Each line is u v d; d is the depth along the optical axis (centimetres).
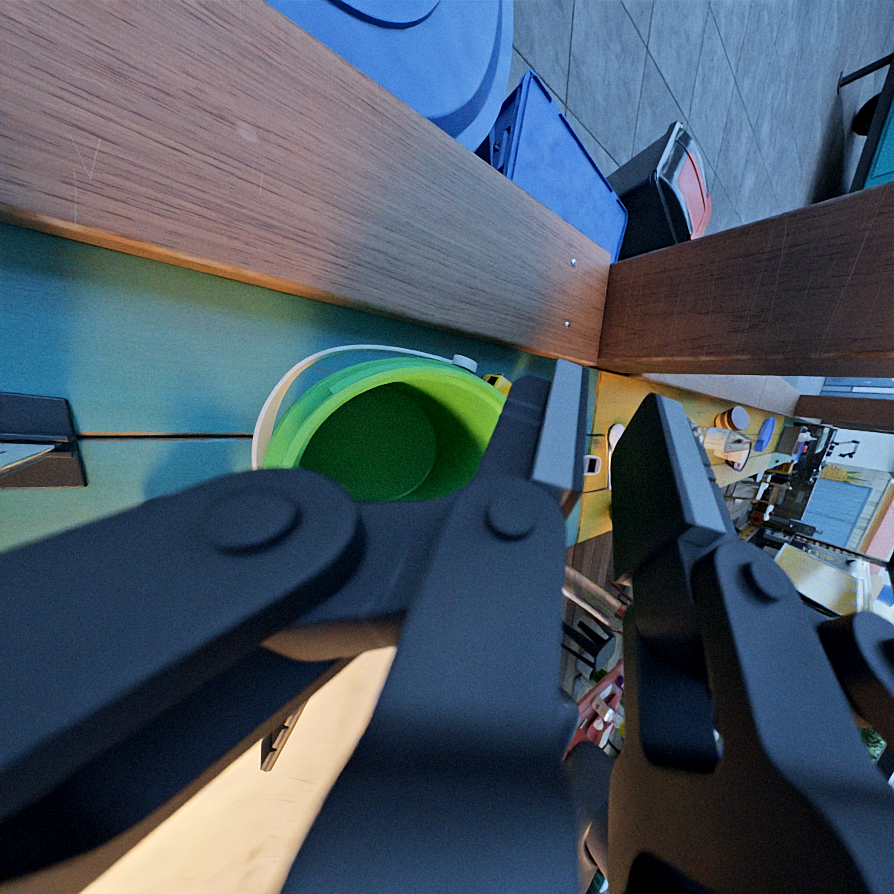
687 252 35.8
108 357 20.3
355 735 53.2
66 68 14.6
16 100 14.0
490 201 29.6
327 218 22.2
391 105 22.8
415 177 25.0
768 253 30.4
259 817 45.7
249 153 19.0
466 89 45.5
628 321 42.8
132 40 15.5
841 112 354.5
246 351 24.5
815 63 271.7
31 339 18.3
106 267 19.3
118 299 19.9
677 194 122.0
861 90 380.3
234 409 25.0
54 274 18.2
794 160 302.7
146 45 15.7
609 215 122.0
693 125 184.6
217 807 41.3
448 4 41.3
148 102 16.2
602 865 32.2
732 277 32.9
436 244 27.5
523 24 107.4
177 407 23.0
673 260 37.1
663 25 148.0
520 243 33.0
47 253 17.9
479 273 30.9
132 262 19.9
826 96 310.5
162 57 16.1
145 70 15.9
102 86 15.3
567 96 126.0
